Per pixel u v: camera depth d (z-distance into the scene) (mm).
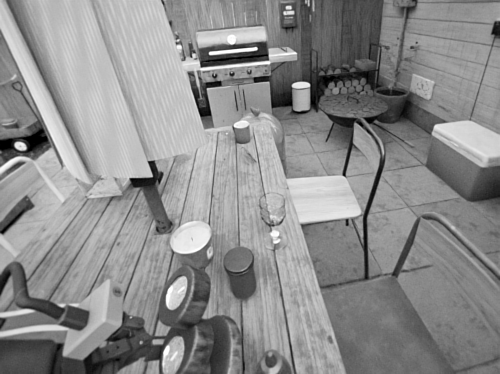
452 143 1899
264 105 2843
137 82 534
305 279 660
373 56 3622
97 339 173
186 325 242
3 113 3281
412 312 779
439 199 1887
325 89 3389
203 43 2469
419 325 747
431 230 719
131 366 517
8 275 199
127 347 239
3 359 171
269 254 736
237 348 265
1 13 409
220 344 270
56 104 504
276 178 1055
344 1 3235
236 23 3182
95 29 433
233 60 2571
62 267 740
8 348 179
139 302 635
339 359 503
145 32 521
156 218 814
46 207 2127
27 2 420
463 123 2078
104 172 560
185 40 3190
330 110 2483
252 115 1986
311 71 3527
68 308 171
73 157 530
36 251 799
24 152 3042
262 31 2531
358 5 3280
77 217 926
